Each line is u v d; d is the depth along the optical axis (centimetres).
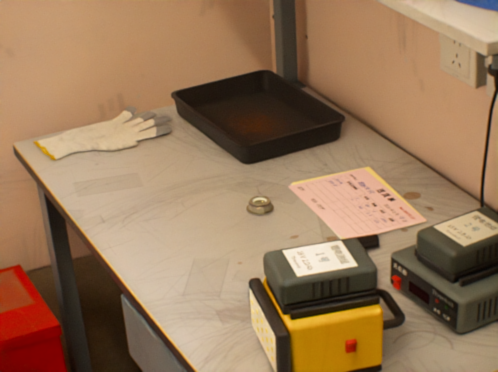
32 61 204.9
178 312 150.3
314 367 133.3
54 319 201.4
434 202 172.5
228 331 146.0
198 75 221.5
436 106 178.4
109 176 185.2
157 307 151.5
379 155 187.0
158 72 217.3
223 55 221.8
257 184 180.4
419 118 184.0
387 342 142.1
